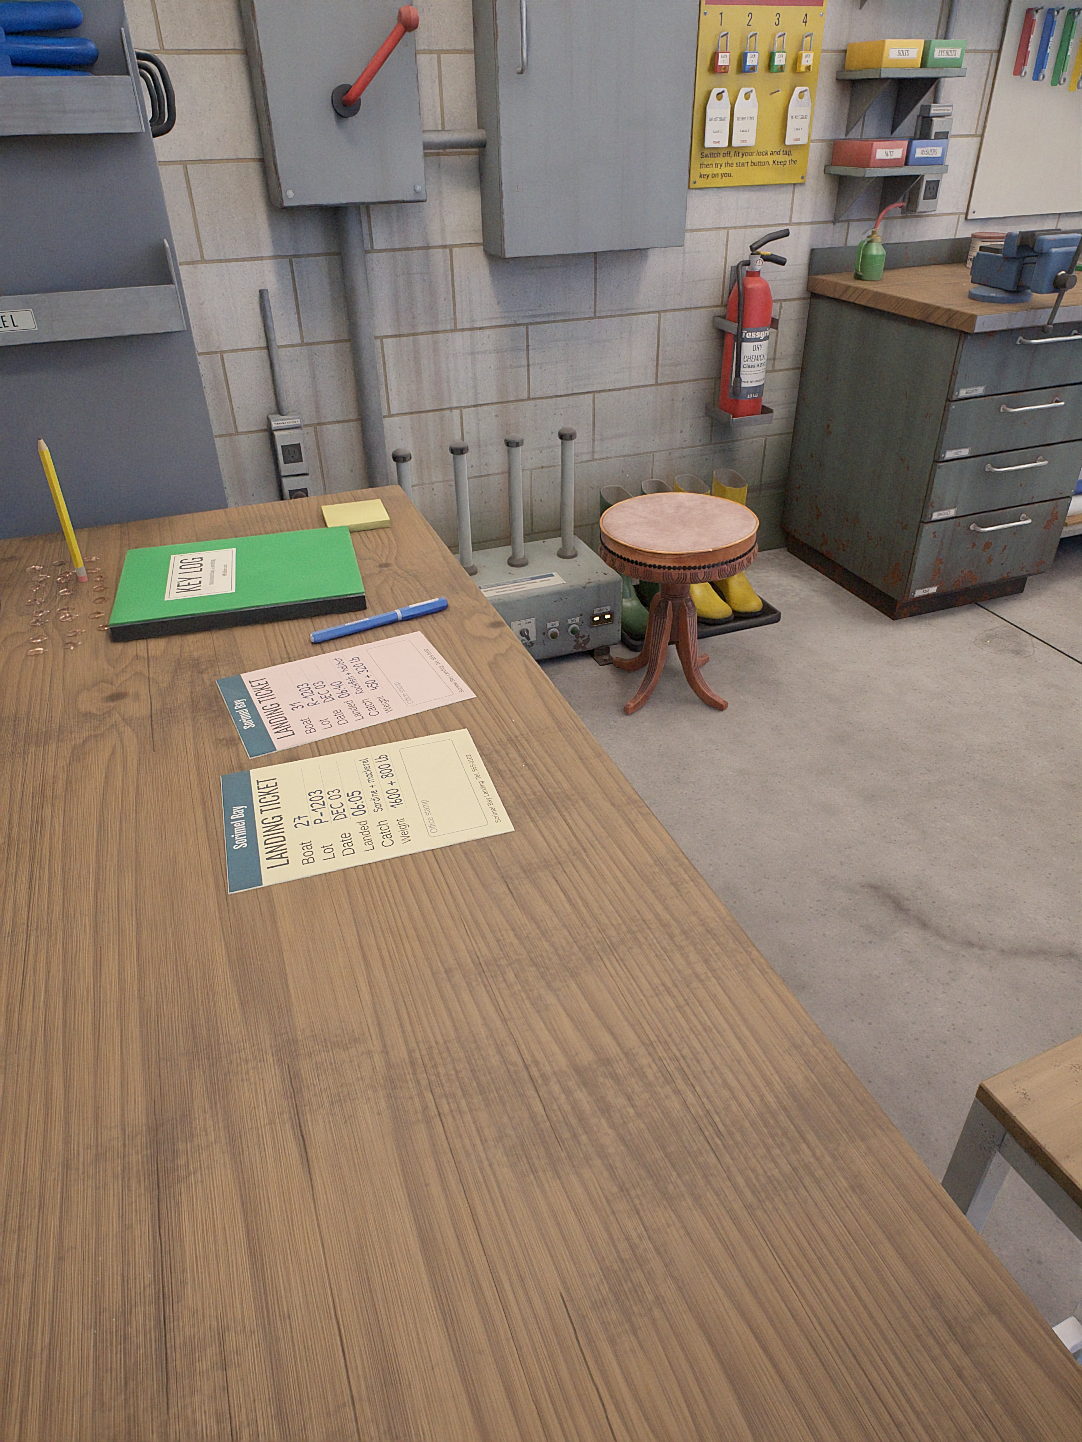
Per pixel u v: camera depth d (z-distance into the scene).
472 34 2.192
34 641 0.931
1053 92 2.780
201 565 1.036
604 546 2.245
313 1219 0.444
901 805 2.093
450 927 0.601
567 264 2.537
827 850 1.971
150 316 1.096
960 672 2.571
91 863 0.657
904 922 1.796
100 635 0.942
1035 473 2.653
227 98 2.086
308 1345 0.399
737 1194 0.452
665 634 2.377
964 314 2.290
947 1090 1.491
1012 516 2.706
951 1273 0.420
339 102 2.004
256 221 2.225
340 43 1.969
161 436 1.242
